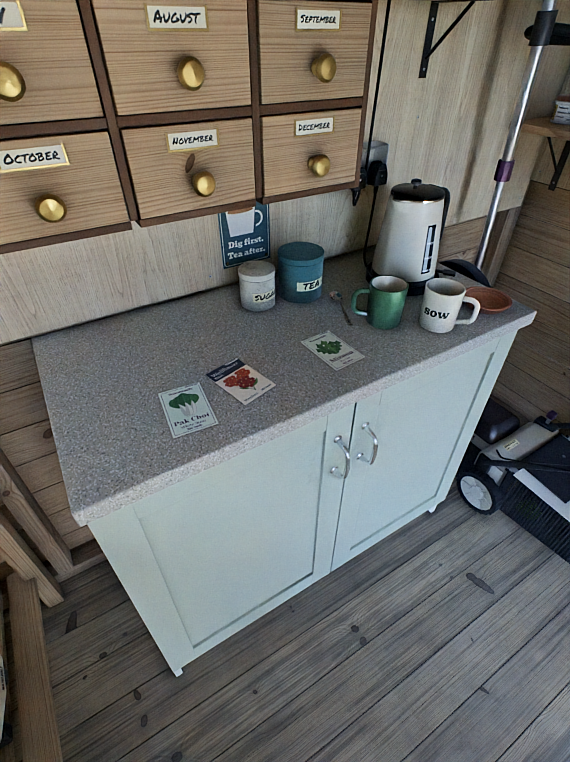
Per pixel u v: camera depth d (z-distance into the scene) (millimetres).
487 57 1056
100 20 456
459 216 1343
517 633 1231
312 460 855
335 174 720
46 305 833
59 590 1282
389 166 1085
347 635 1225
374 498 1143
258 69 571
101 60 478
